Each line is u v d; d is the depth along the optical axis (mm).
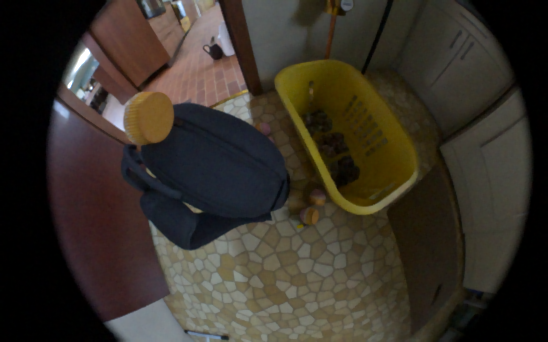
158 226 82
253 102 671
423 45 384
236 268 445
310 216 447
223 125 141
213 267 442
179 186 110
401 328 233
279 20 342
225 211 140
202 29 1328
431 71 454
